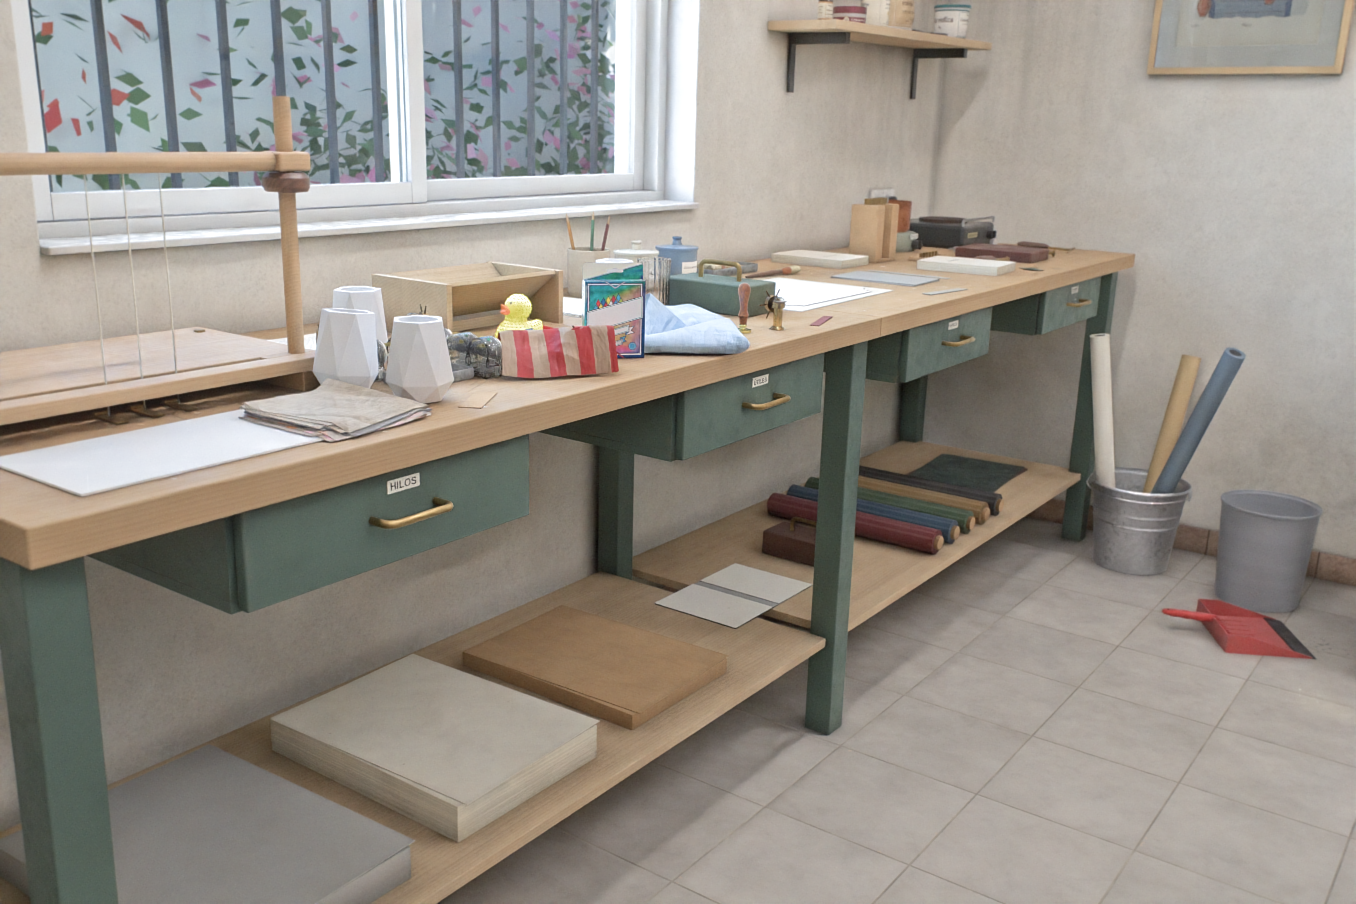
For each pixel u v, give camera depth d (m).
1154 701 2.820
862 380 2.450
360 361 1.590
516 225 2.519
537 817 1.891
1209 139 3.567
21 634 1.156
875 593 2.819
